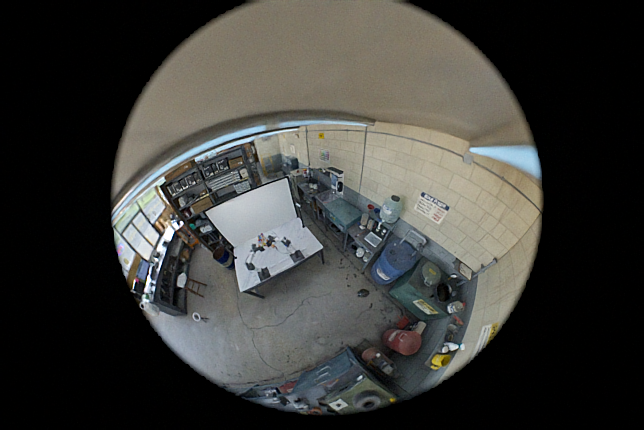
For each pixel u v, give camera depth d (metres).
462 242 0.774
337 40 0.060
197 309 0.751
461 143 0.565
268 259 1.584
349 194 2.572
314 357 0.688
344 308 1.455
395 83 0.177
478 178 0.507
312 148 3.145
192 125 0.197
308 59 0.110
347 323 1.213
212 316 0.822
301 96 0.343
